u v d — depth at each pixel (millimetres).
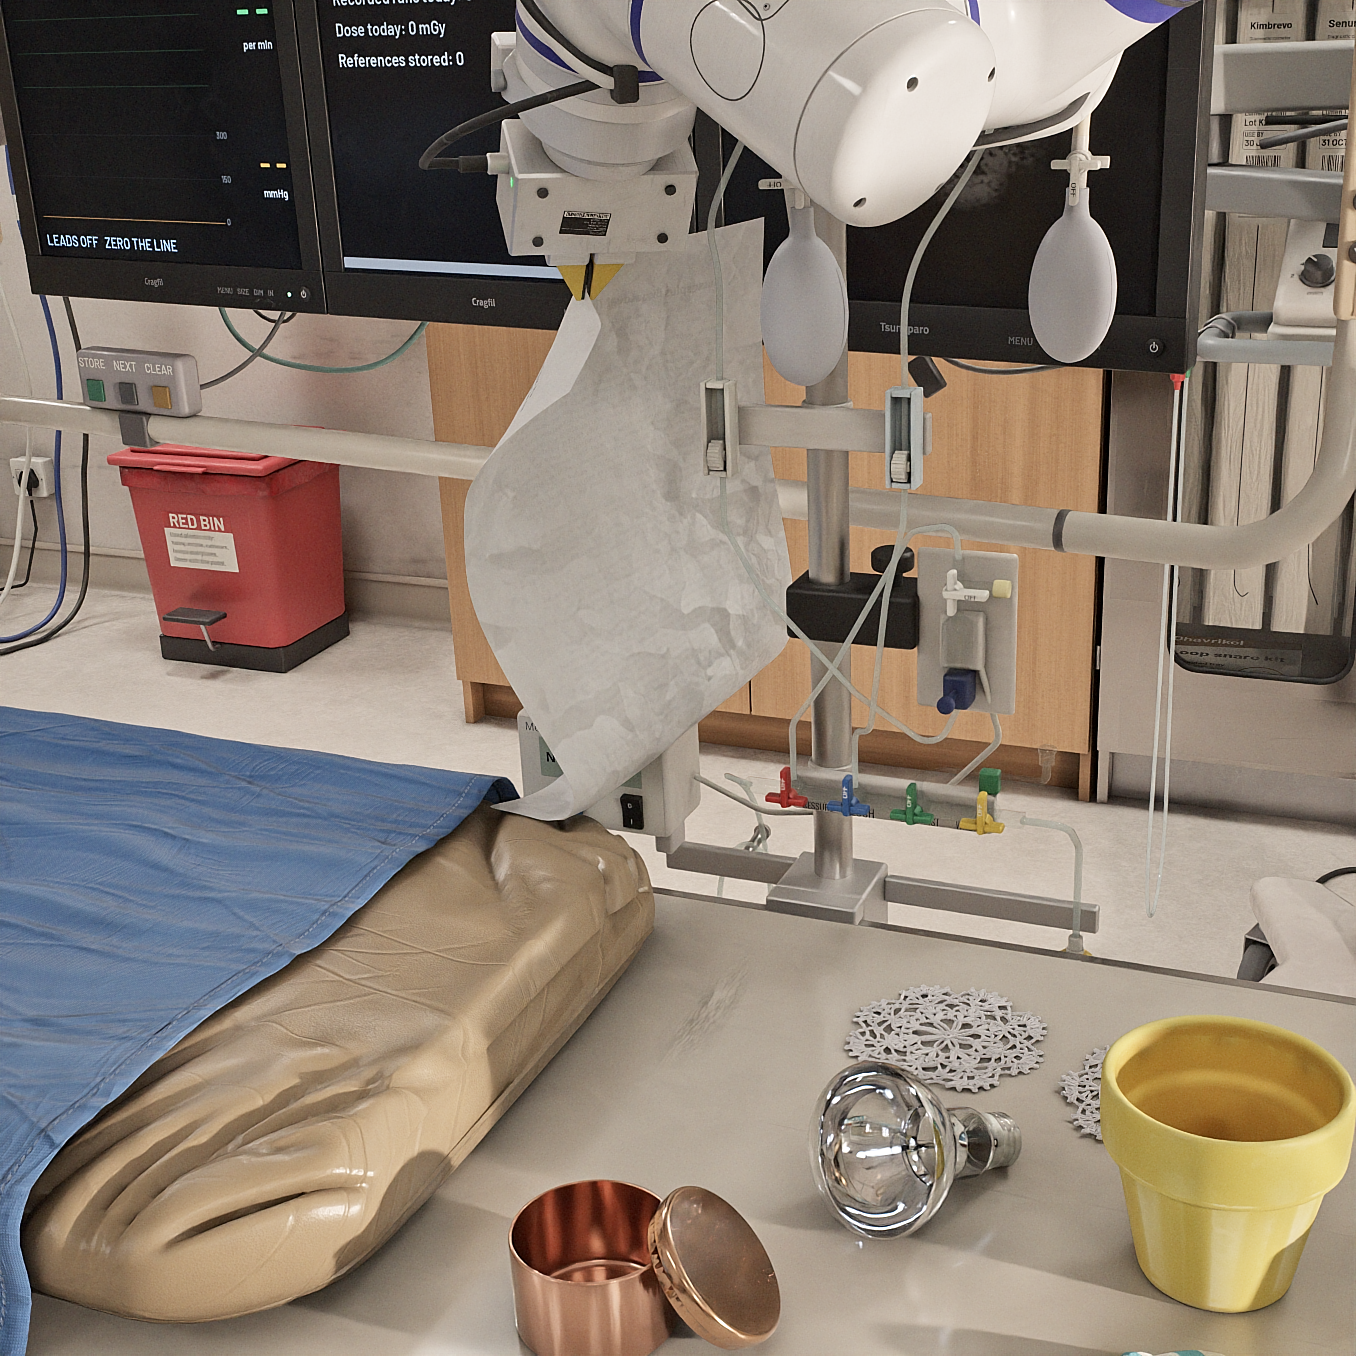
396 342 3940
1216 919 2759
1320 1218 855
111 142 1958
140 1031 893
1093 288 1027
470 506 1052
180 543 3877
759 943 1116
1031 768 3225
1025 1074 974
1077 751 3109
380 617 4199
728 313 1137
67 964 958
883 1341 792
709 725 3450
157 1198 798
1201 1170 756
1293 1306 801
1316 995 1072
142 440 1918
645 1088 978
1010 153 1463
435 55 1713
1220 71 1983
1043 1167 900
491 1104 920
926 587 1106
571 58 891
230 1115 842
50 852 1086
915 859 2984
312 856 1062
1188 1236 781
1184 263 1420
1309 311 1958
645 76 906
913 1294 819
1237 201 1994
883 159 798
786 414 1092
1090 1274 826
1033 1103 950
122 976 944
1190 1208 772
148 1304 786
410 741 3535
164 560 3913
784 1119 946
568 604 1121
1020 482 2987
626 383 1129
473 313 1783
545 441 1107
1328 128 1913
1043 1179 891
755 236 1109
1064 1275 826
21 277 4271
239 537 3810
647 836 3106
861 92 773
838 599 1122
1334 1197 869
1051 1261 835
